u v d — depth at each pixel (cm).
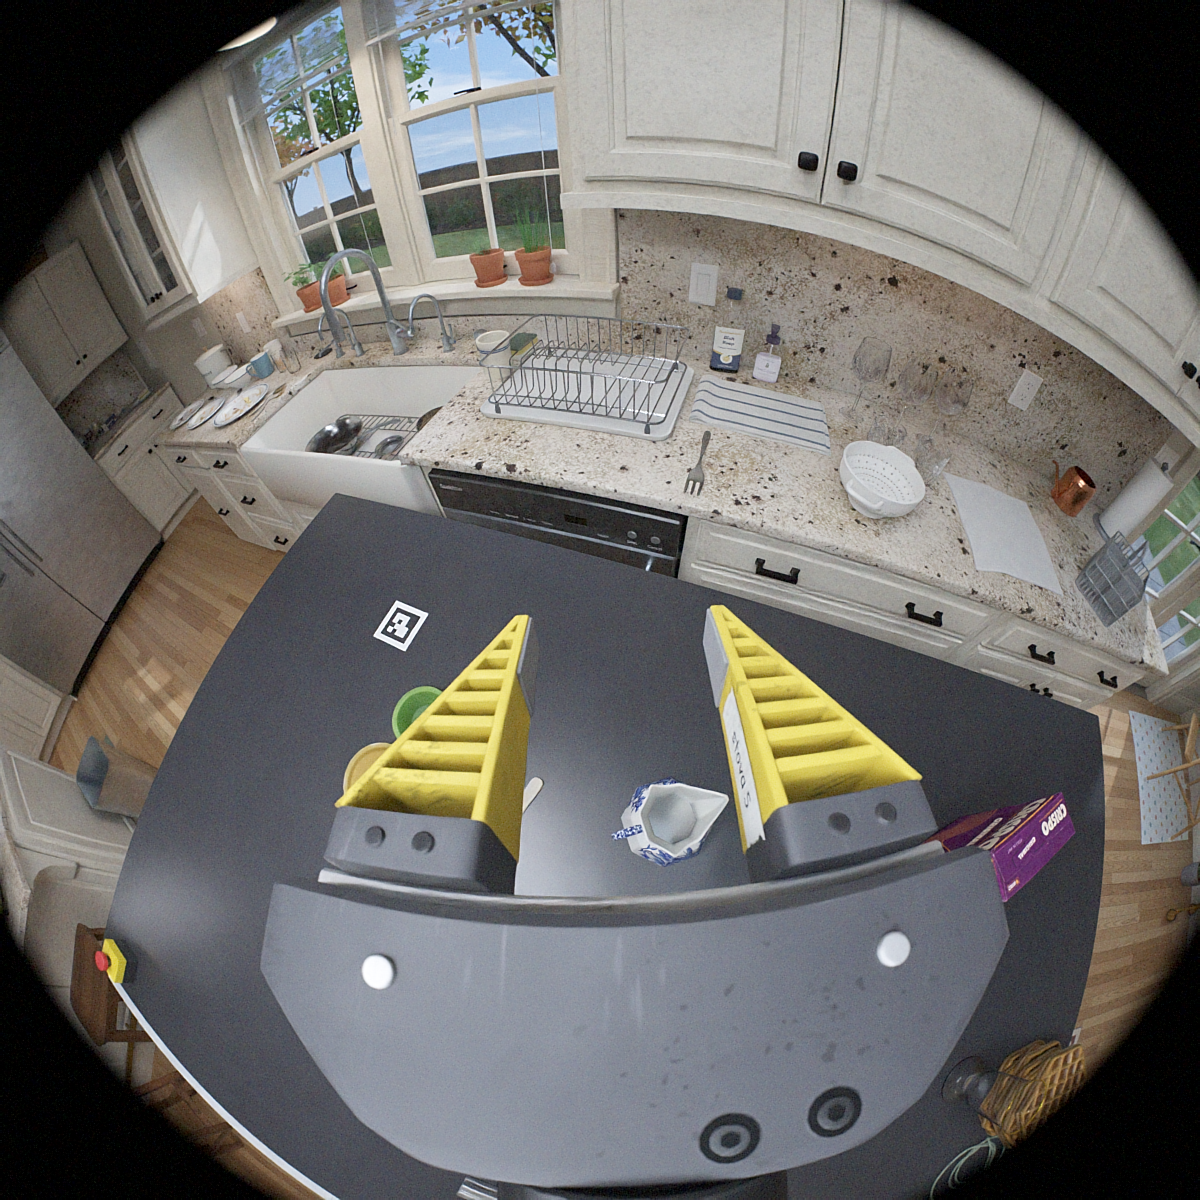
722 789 55.5
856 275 71.9
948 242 39.5
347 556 80.3
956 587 66.2
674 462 82.4
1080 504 71.2
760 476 80.0
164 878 43.4
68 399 123.0
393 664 67.2
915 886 5.0
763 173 43.5
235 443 104.5
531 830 53.5
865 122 29.4
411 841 7.0
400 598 74.1
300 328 129.1
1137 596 47.4
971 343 70.6
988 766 52.3
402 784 8.2
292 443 127.8
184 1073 21.8
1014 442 84.0
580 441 86.8
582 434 88.2
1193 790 82.8
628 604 71.8
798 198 45.4
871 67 20.7
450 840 7.0
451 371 118.9
